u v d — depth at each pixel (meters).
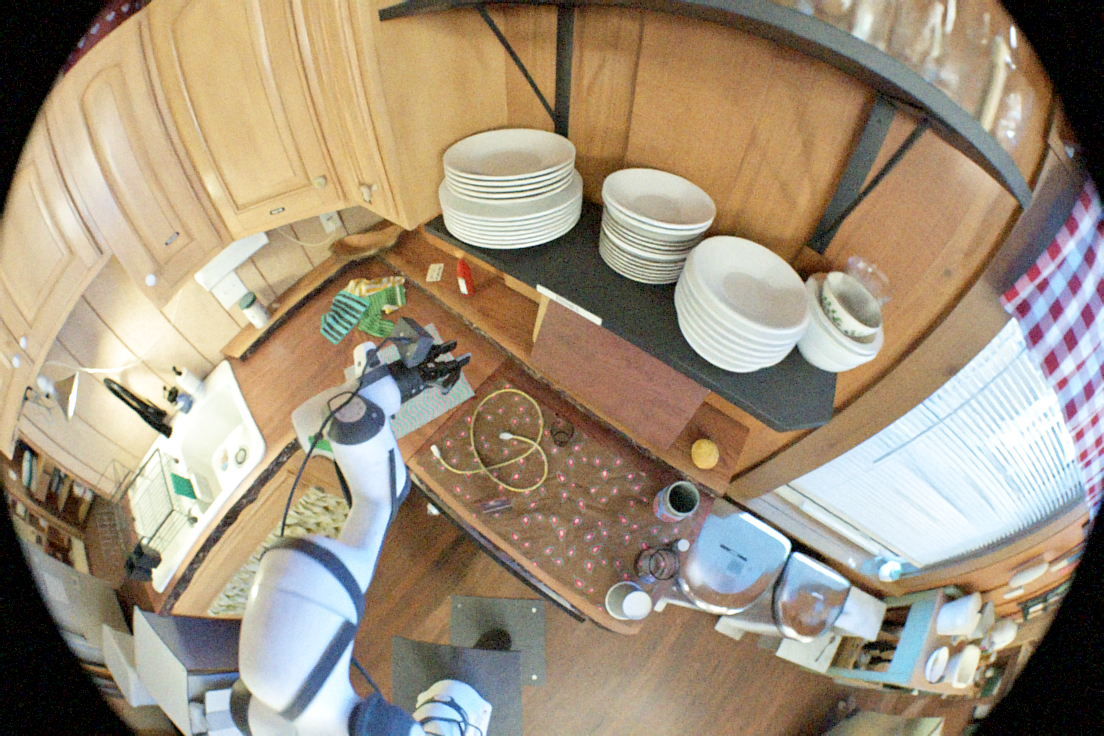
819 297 0.414
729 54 0.323
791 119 0.347
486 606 1.296
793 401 0.409
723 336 0.376
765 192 0.456
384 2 0.284
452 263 1.181
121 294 0.473
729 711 0.908
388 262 1.197
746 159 0.440
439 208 0.645
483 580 1.380
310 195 0.609
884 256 0.357
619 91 0.484
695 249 0.414
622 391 0.804
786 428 0.388
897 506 0.609
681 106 0.430
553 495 0.771
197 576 0.547
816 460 0.723
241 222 0.593
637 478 0.796
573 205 0.543
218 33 0.223
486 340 1.033
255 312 0.948
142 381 0.631
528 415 0.892
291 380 0.925
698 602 0.820
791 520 0.979
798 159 0.382
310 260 1.164
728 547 0.912
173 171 0.380
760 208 0.481
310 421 0.404
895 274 0.356
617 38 0.408
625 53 0.423
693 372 0.439
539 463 0.817
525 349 0.967
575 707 1.006
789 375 0.434
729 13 0.148
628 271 0.509
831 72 0.255
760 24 0.150
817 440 0.683
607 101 0.511
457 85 0.493
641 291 0.521
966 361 0.302
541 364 0.910
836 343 0.356
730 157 0.441
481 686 0.560
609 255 0.519
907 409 0.450
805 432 0.720
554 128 0.595
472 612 1.274
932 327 0.347
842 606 0.758
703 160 0.475
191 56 0.221
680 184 0.501
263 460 0.761
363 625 1.173
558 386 0.900
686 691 1.020
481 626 1.236
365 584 0.280
